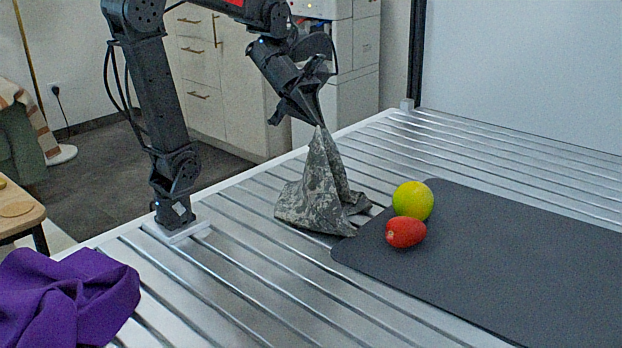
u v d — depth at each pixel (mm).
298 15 2462
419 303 751
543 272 798
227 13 883
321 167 904
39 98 2960
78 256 877
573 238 876
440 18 1356
